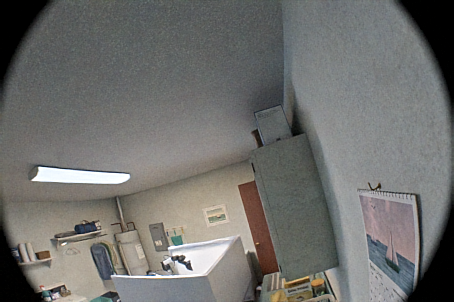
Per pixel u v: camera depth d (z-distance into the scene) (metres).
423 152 0.173
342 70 0.357
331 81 0.443
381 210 0.327
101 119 0.921
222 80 0.943
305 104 0.810
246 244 3.622
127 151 1.524
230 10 0.521
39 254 1.833
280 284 1.718
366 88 0.289
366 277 0.450
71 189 2.204
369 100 0.293
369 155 0.359
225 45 0.692
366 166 0.387
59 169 1.304
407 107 0.188
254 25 0.611
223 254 1.812
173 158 2.188
